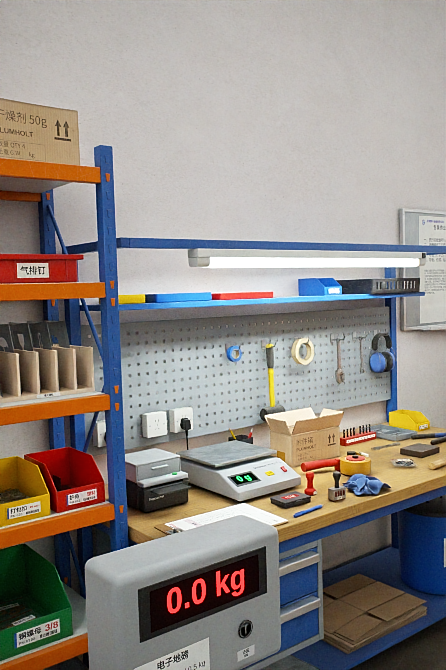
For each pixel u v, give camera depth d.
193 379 2.593
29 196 2.176
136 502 2.101
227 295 2.431
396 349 3.327
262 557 0.897
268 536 0.905
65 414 1.828
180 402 2.560
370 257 2.621
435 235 3.555
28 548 2.130
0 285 1.708
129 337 2.415
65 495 1.873
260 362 2.800
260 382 2.803
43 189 2.123
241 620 0.880
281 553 1.968
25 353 1.915
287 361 2.894
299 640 2.026
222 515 2.030
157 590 0.796
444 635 2.830
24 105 1.836
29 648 1.826
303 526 1.970
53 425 2.244
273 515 2.015
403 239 3.385
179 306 2.293
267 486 2.203
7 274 1.797
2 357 1.907
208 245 2.160
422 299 3.505
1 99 1.793
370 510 2.153
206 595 0.841
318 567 2.065
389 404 3.338
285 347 2.884
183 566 0.820
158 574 0.798
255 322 2.775
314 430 2.623
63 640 1.876
